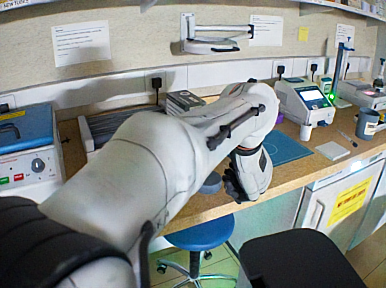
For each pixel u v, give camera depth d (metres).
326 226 1.181
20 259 0.105
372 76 1.813
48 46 0.924
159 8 1.035
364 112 1.094
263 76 1.334
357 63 1.614
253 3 1.188
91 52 1.000
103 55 1.023
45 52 0.929
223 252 1.709
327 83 1.332
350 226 1.344
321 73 1.502
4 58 0.867
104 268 0.123
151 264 1.625
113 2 0.953
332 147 0.990
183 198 0.211
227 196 0.773
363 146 1.024
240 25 1.134
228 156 0.950
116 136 0.205
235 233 1.605
